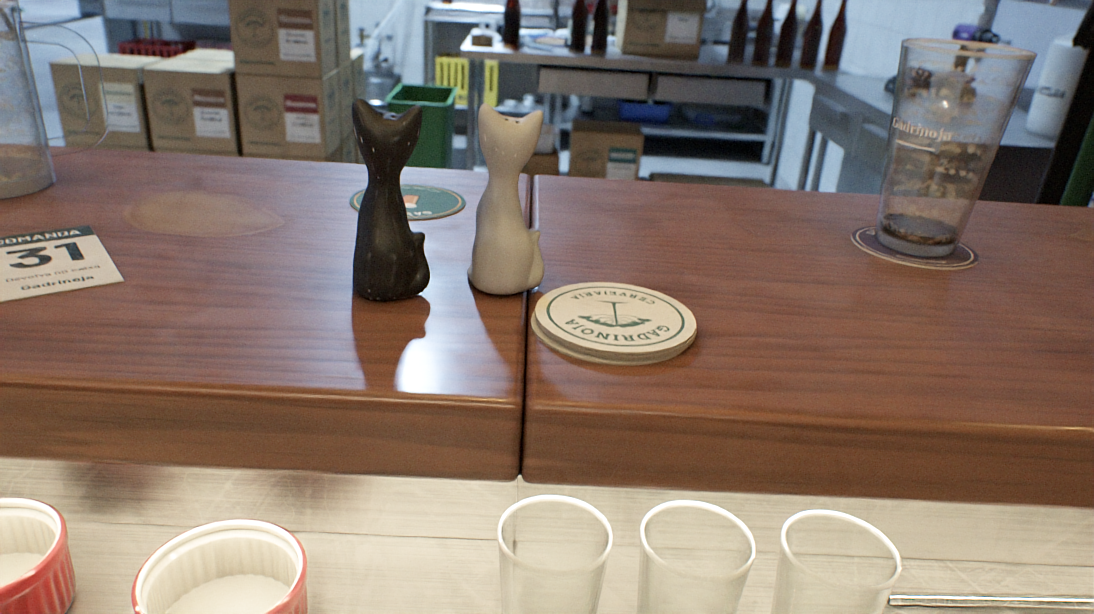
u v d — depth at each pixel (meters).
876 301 0.524
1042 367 0.452
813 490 0.406
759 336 0.466
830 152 4.273
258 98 3.046
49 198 0.605
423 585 0.502
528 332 0.458
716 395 0.402
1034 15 2.587
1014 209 0.743
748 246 0.605
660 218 0.653
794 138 4.865
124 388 0.379
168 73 3.005
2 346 0.402
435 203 0.648
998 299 0.540
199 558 0.473
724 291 0.523
